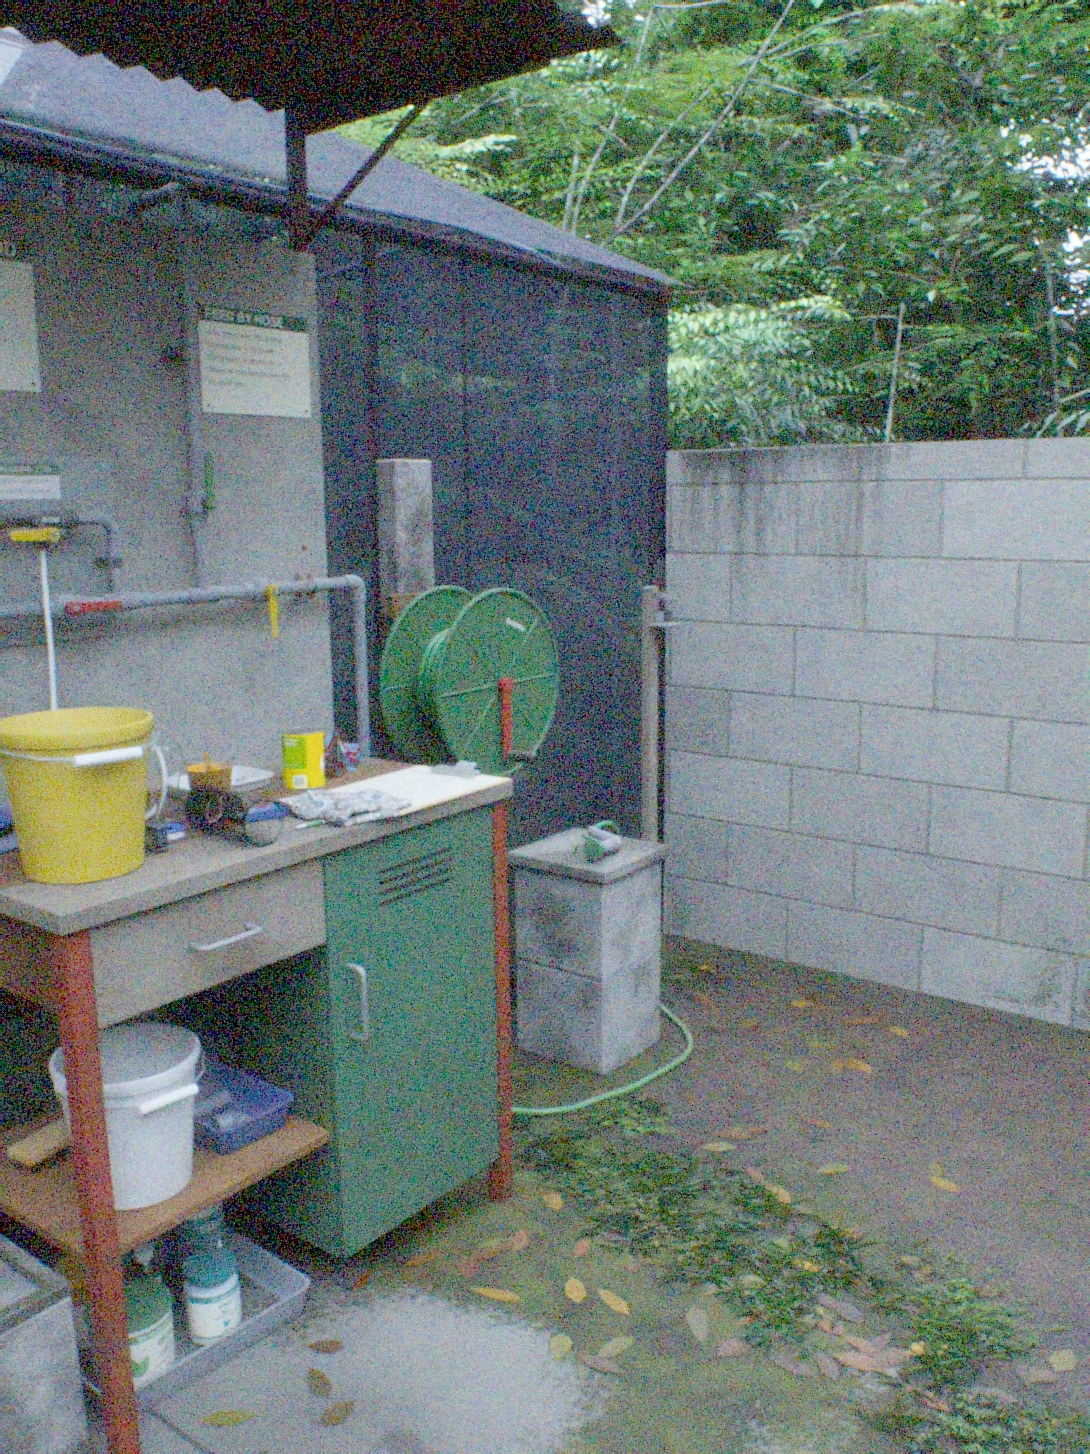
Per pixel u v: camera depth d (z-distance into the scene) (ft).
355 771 7.627
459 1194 7.867
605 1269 7.063
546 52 6.375
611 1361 6.271
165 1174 5.808
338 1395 6.049
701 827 12.153
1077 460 9.483
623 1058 9.687
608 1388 6.084
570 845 9.822
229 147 8.690
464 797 6.988
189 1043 6.097
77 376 6.495
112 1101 5.585
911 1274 6.956
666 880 12.511
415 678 8.549
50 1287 5.371
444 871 6.966
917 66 26.258
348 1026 6.473
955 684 10.364
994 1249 7.172
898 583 10.533
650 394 11.580
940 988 10.868
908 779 10.754
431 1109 7.099
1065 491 9.575
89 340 6.527
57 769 5.217
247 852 5.863
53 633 6.525
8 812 6.084
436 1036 7.067
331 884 6.267
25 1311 5.241
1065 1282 6.843
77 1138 5.259
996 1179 7.925
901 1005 10.739
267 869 5.860
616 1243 7.317
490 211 11.544
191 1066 5.827
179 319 6.966
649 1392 6.051
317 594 8.040
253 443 7.489
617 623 11.520
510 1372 6.210
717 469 11.427
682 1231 7.428
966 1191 7.794
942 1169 8.066
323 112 7.331
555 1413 5.915
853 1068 9.535
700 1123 8.745
